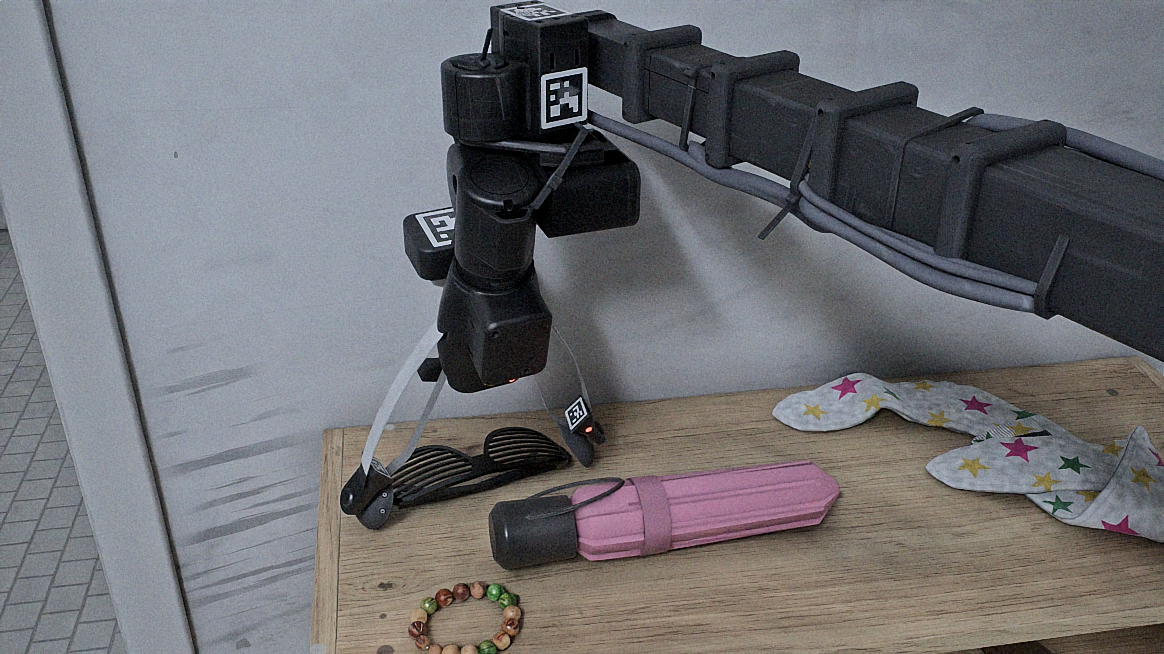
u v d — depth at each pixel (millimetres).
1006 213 401
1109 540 748
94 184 733
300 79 723
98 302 761
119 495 841
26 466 1764
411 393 858
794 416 866
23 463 1771
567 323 851
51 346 771
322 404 848
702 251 841
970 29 790
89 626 1455
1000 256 409
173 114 719
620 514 699
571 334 857
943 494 791
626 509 705
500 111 572
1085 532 755
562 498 710
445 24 722
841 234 459
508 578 710
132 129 719
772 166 506
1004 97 822
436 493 771
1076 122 843
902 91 473
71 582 1529
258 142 738
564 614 682
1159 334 364
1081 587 707
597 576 712
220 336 804
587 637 665
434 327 654
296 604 942
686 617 680
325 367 833
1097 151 420
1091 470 784
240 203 757
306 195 763
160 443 840
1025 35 800
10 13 660
